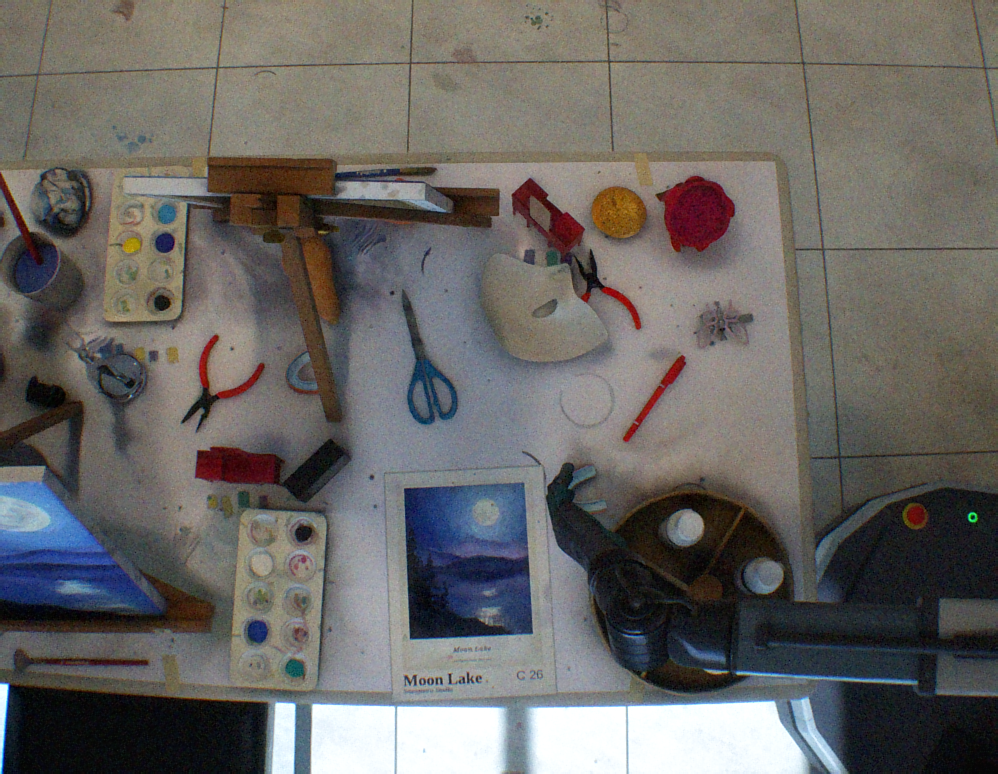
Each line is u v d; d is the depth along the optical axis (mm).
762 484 1410
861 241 2286
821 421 2171
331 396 1386
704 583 1220
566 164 1552
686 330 1476
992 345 2210
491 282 1476
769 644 987
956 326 2224
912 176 2330
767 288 1491
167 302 1494
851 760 1737
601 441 1433
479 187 1543
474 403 1451
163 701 1579
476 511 1407
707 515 1377
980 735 1741
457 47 2443
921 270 2264
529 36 2448
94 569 1164
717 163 1549
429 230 1526
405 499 1414
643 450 1428
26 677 1346
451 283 1502
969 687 942
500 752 1989
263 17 2479
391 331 1483
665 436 1433
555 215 1476
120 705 1577
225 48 2456
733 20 2453
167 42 2465
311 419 1448
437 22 2464
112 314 1483
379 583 1381
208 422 1449
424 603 1372
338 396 1457
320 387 1369
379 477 1423
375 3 2483
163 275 1510
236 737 1559
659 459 1424
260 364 1465
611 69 2419
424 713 2014
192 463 1432
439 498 1413
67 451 1439
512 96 2403
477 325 1484
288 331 1486
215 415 1452
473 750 1991
